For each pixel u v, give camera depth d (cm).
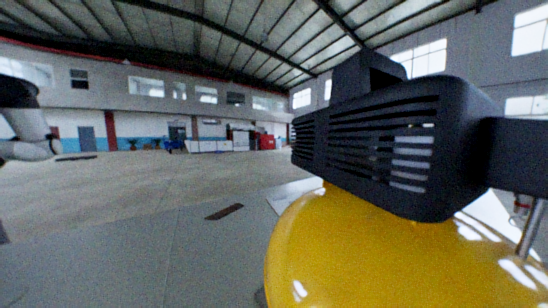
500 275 9.0
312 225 17.0
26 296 19.9
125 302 21.3
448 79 8.0
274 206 60.1
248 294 25.2
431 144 8.8
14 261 25.5
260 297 24.7
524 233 10.3
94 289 22.3
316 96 1537.9
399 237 12.7
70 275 24.0
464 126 8.4
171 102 1101.4
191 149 862.8
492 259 10.0
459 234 12.5
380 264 11.0
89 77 862.4
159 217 48.8
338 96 21.5
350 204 18.6
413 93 9.1
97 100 829.5
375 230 13.9
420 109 8.9
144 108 999.6
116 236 37.1
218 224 46.8
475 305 7.7
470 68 631.3
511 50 531.1
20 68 670.7
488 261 9.9
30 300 19.4
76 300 20.1
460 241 11.7
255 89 1685.8
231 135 1034.8
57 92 704.3
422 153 14.0
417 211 9.6
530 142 7.7
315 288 11.3
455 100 8.0
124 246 33.8
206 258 32.8
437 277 9.4
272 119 1721.8
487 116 10.4
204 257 33.1
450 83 8.0
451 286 8.8
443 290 8.7
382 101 11.2
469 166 9.9
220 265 31.2
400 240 12.4
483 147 10.0
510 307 7.4
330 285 10.9
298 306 11.0
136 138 1090.0
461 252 10.7
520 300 7.6
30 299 19.5
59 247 30.3
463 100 8.0
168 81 1171.0
